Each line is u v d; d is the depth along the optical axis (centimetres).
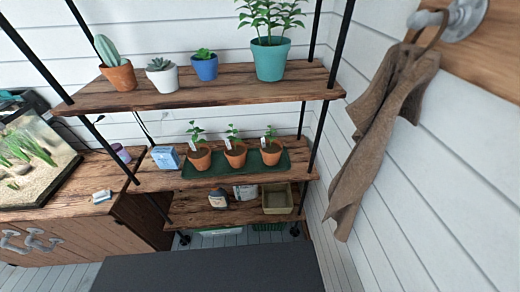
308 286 58.0
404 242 44.3
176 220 124.0
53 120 93.0
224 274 61.0
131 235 101.4
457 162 31.5
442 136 33.7
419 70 30.1
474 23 25.8
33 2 65.8
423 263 39.5
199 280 60.1
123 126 104.2
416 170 39.6
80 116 62.6
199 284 59.3
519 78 22.2
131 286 59.5
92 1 66.6
